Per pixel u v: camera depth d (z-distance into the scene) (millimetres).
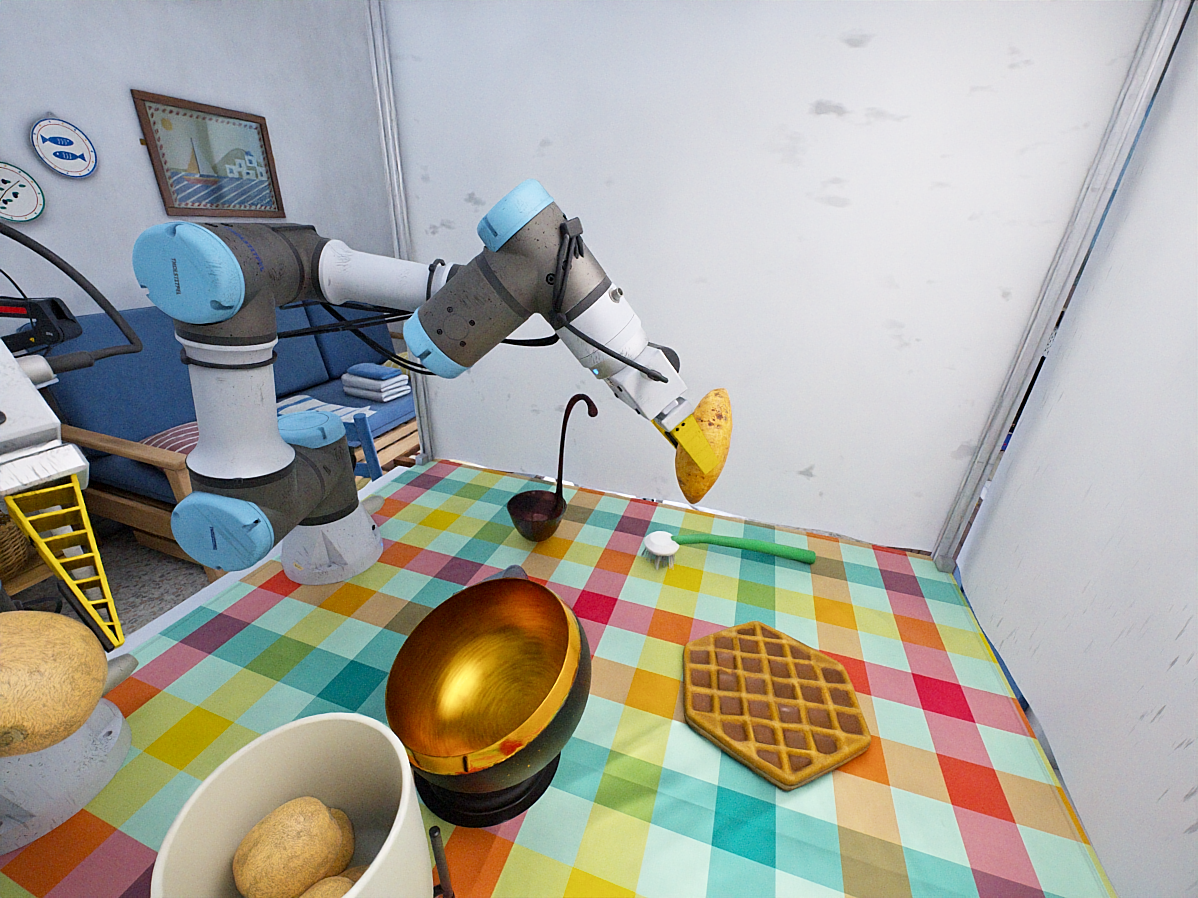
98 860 349
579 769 429
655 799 409
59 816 365
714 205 648
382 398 2632
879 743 462
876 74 542
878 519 750
